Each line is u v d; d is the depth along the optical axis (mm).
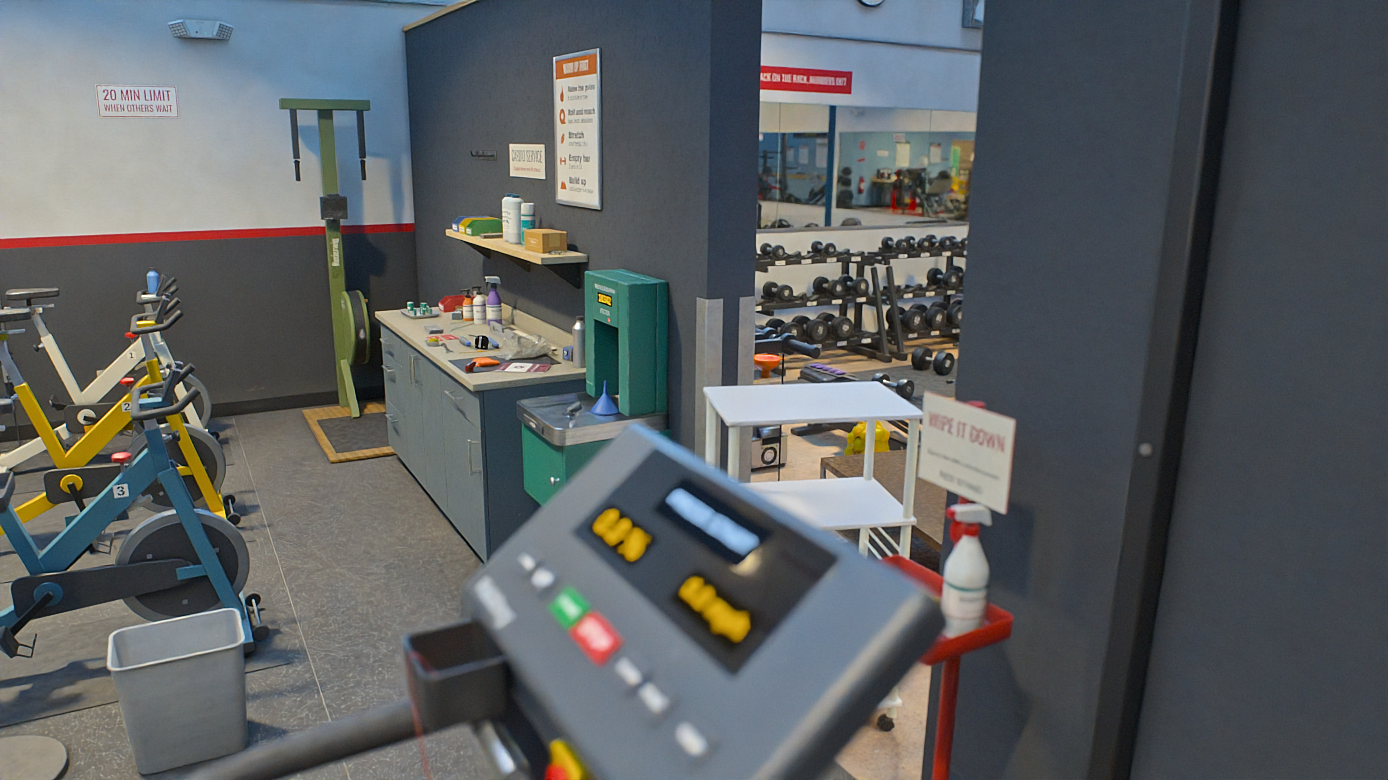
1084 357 1958
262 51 6089
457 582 4073
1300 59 1513
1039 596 2134
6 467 5156
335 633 3624
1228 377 1688
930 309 8672
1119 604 1859
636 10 3505
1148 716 1911
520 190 4806
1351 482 1520
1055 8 1918
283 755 1278
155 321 4291
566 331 4468
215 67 5974
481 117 5229
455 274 6026
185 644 2958
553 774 1051
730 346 3385
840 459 4373
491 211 5251
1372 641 1514
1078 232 1936
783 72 8083
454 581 4082
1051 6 1926
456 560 4289
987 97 2104
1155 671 1886
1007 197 2088
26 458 5219
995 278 2145
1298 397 1582
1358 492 1511
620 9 3618
